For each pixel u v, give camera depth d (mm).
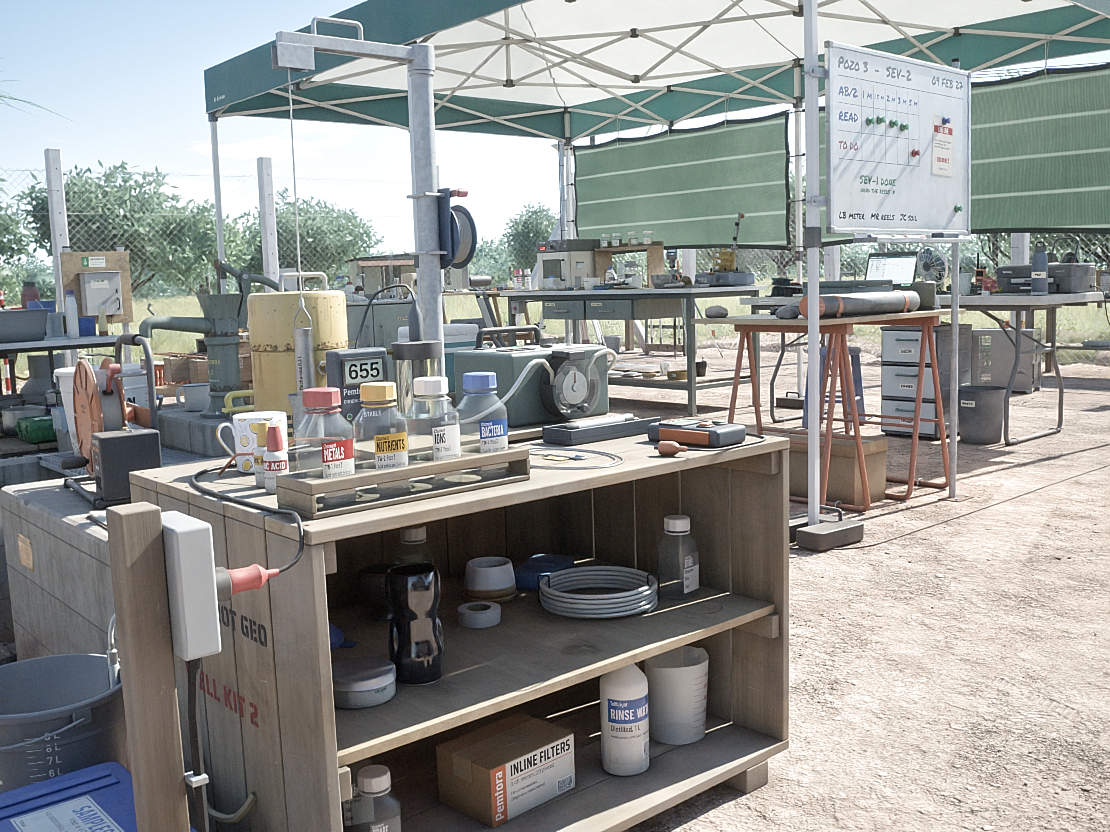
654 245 7814
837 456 4019
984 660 2393
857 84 3460
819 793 1808
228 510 1403
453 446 1439
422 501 1385
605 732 1770
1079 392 7392
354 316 6841
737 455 1730
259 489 1504
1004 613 2714
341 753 1312
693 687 1864
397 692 1507
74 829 1351
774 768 1910
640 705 1755
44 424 4559
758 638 1893
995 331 7475
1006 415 5223
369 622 1827
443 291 11345
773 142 7054
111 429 2231
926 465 4822
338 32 5370
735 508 1902
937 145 3806
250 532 1359
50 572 2175
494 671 1578
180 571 1085
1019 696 2182
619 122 8155
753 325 4000
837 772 1882
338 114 7251
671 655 1968
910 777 1850
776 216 7095
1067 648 2446
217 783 1545
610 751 1765
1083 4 4523
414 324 1872
